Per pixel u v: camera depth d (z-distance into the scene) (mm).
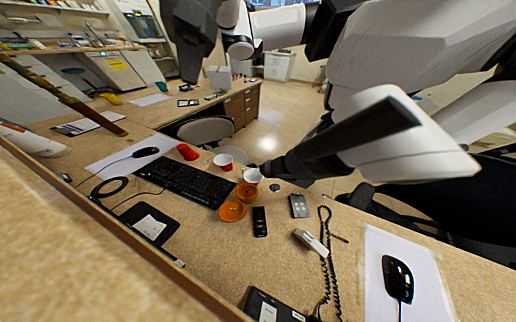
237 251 359
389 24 215
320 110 2653
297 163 179
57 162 548
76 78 2415
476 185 456
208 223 407
